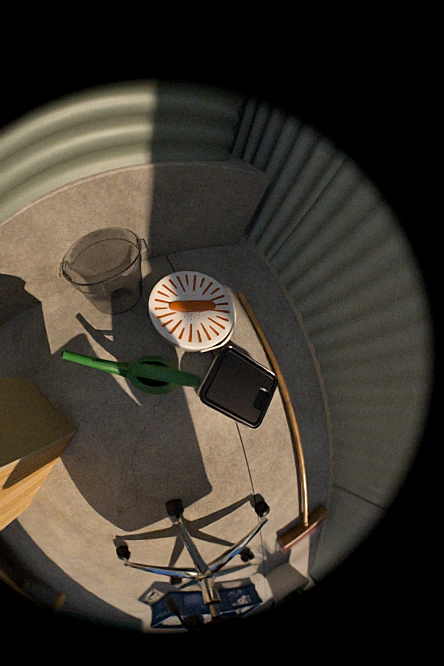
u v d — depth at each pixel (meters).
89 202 0.262
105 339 0.501
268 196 0.336
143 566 0.254
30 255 0.323
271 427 0.443
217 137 0.148
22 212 0.196
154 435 0.446
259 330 0.483
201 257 0.563
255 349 0.493
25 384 0.419
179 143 0.170
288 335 0.503
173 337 0.383
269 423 0.446
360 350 0.254
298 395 0.460
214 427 0.449
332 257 0.253
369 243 0.117
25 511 0.358
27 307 0.516
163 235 0.459
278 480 0.399
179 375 0.278
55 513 0.372
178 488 0.410
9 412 0.267
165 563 0.323
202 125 0.117
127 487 0.411
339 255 0.227
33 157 0.102
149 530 0.371
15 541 0.288
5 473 0.160
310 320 0.440
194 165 0.220
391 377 0.144
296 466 0.405
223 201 0.346
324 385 0.434
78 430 0.447
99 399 0.466
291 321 0.515
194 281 0.419
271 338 0.501
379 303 0.155
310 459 0.405
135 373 0.302
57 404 0.461
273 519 0.356
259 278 0.549
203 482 0.413
